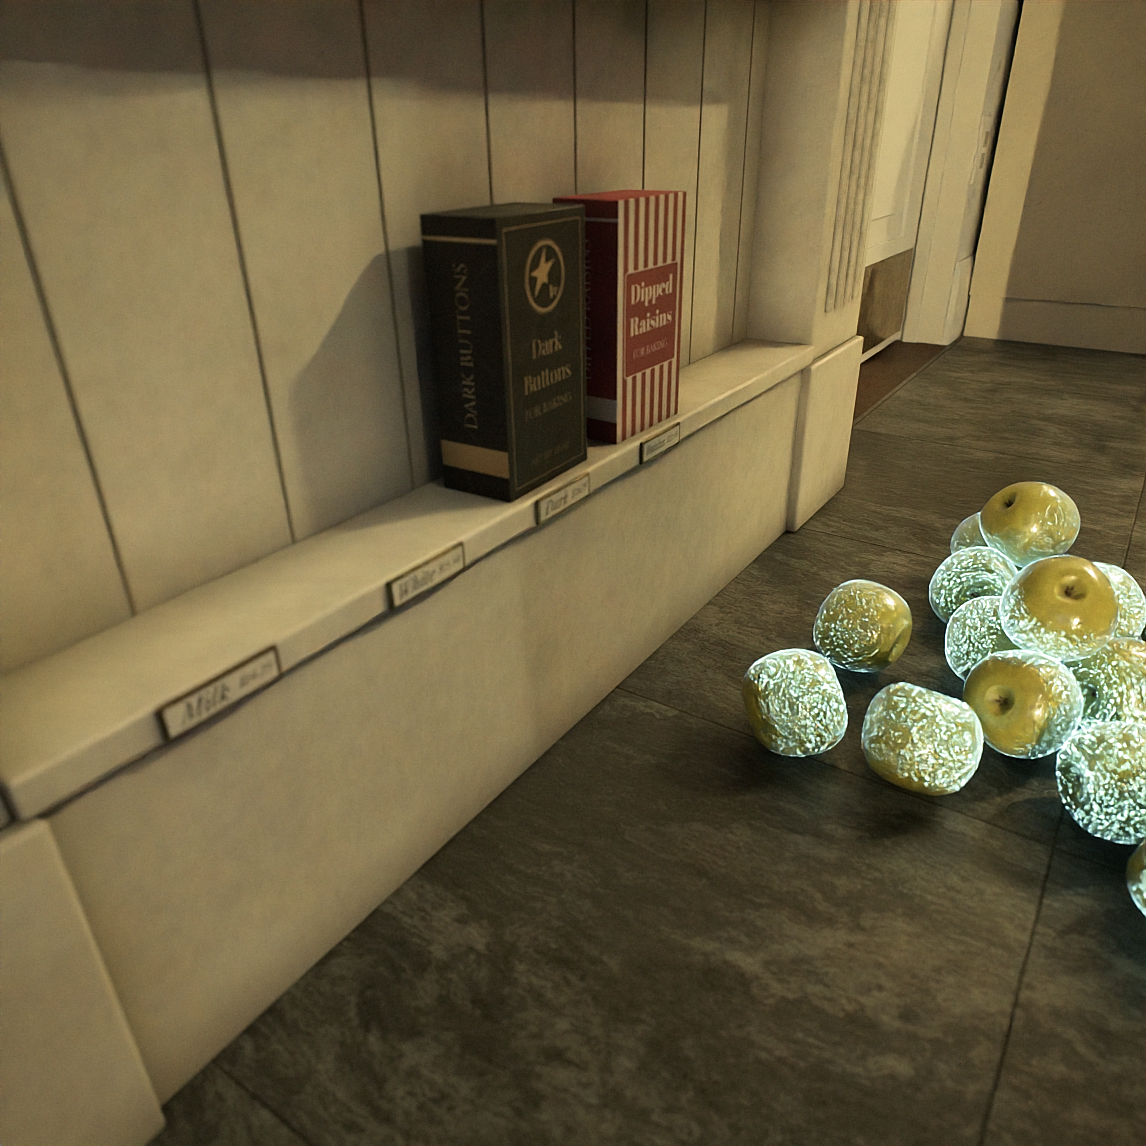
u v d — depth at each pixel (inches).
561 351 22.10
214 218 16.36
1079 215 68.88
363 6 17.92
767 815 24.01
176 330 16.29
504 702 23.85
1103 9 63.25
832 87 32.57
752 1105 16.92
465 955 20.08
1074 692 24.53
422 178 20.40
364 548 19.55
